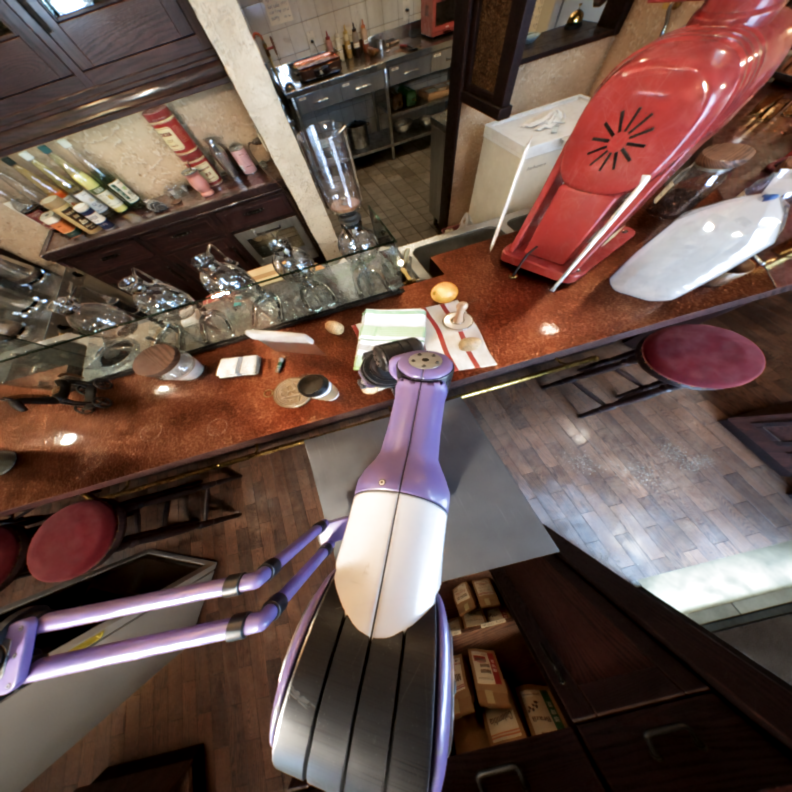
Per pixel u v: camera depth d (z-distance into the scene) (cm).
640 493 118.8
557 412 140.4
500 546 44.4
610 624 62.6
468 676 68.1
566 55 118.8
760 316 146.5
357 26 217.5
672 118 30.7
